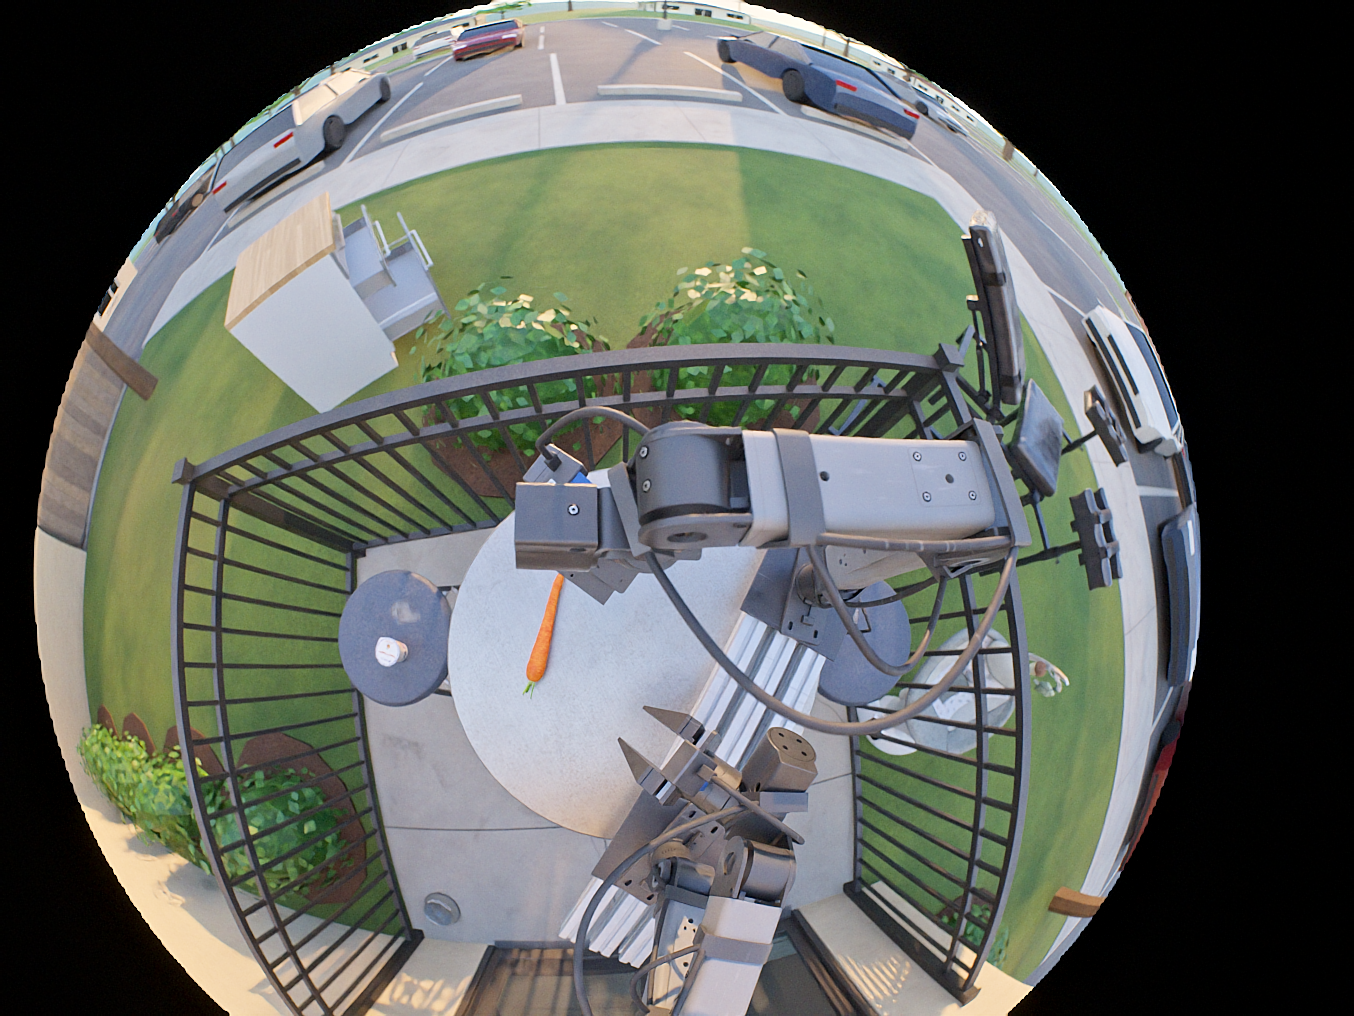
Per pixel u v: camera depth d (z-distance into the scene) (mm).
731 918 278
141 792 982
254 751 1566
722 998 232
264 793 1347
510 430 1684
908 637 968
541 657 651
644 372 1891
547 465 351
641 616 688
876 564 390
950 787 915
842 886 1501
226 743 808
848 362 813
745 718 626
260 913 1243
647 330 1939
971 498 199
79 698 1401
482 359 1379
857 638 218
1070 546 918
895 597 362
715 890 324
